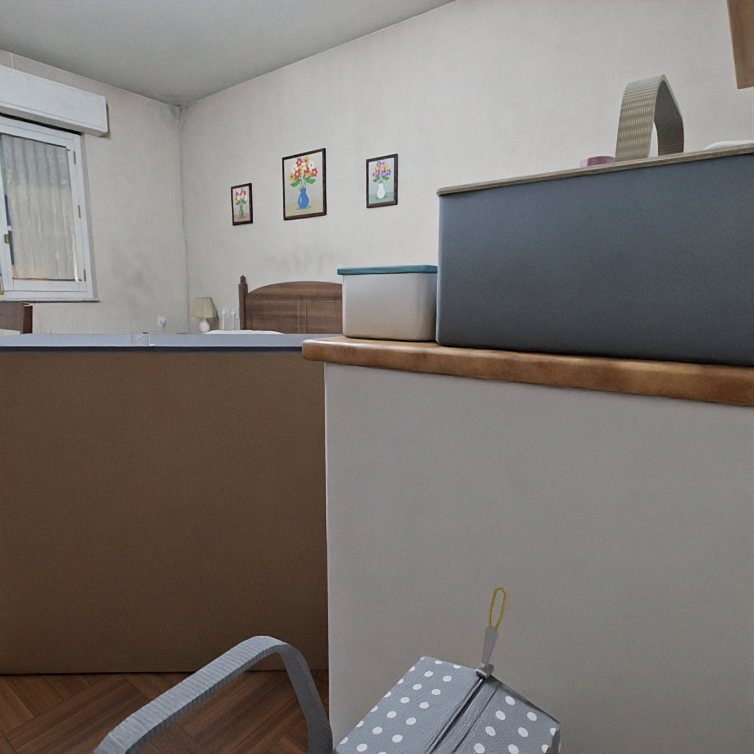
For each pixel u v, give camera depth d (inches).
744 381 13.61
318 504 47.54
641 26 90.89
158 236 172.49
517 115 105.84
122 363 45.02
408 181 123.31
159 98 165.51
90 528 47.38
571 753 18.37
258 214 156.26
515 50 104.45
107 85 154.89
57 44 130.34
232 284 167.87
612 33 93.72
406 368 20.17
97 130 148.77
